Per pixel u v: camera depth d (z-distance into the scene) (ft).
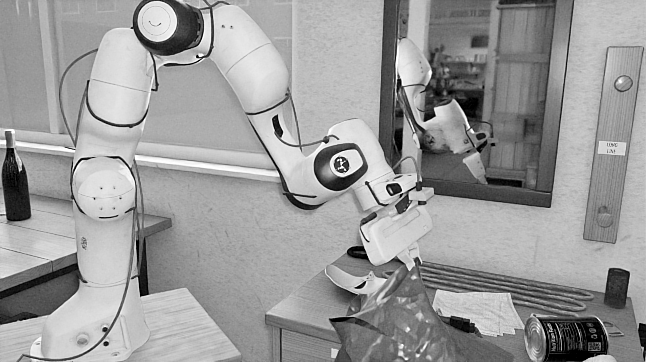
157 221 5.995
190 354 3.414
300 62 5.093
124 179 3.059
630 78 3.591
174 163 5.939
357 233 5.167
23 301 7.876
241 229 5.795
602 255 4.223
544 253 4.419
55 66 6.925
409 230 3.418
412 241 3.399
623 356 3.293
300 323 3.675
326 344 3.673
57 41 6.912
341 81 4.941
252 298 5.909
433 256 4.861
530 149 4.277
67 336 3.256
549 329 3.101
